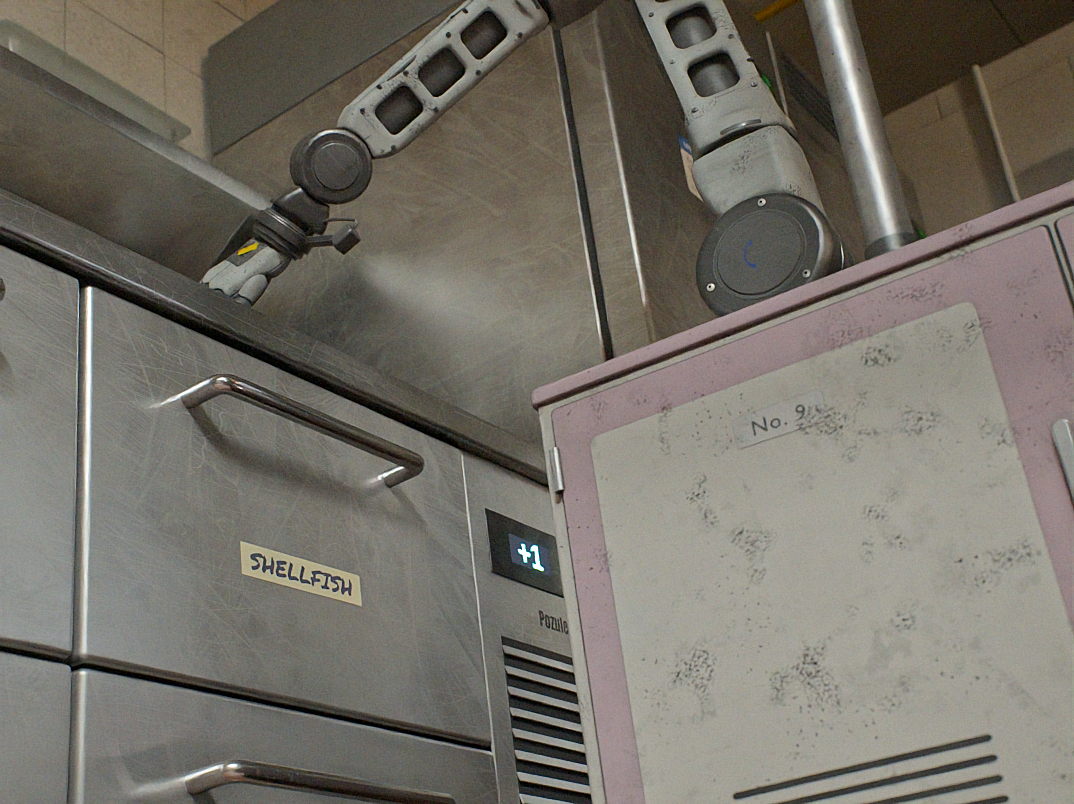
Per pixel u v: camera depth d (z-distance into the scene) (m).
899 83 4.214
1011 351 0.902
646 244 1.997
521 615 1.610
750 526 0.950
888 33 4.018
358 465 1.461
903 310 0.948
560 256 2.044
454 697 1.453
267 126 2.530
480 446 1.642
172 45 2.661
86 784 1.070
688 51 1.474
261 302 2.399
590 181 2.053
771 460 0.958
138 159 2.125
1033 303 0.906
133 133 2.041
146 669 1.153
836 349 0.961
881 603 0.889
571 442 1.044
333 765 1.281
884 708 0.867
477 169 2.194
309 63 2.513
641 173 2.072
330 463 1.427
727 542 0.954
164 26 2.664
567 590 1.009
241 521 1.297
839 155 2.967
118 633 1.142
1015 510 0.868
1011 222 0.932
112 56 2.517
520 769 1.507
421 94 1.566
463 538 1.564
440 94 1.587
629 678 0.957
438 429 1.590
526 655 1.585
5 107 1.999
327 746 1.283
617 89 2.110
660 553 0.976
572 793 1.566
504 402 2.024
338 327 2.271
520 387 2.015
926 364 0.926
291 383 1.423
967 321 0.922
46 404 1.167
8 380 1.145
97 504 1.171
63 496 1.147
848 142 1.036
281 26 2.591
